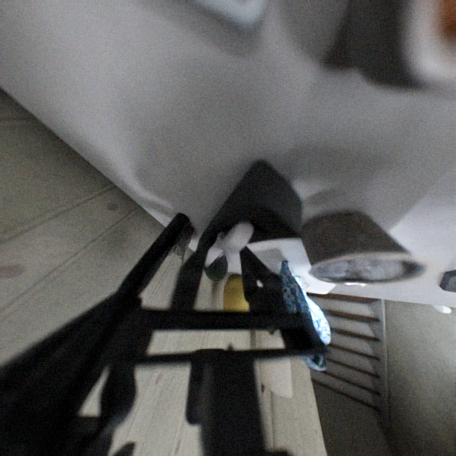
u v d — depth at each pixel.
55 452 0.058
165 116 0.086
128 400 0.072
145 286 0.112
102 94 0.084
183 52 0.062
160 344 0.201
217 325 0.067
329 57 0.054
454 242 0.140
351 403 1.648
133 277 0.106
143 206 0.186
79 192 0.139
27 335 0.100
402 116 0.062
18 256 0.101
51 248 0.116
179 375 0.226
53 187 0.122
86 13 0.059
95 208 0.149
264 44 0.055
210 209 0.155
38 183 0.114
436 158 0.071
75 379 0.076
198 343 0.285
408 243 0.156
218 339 0.367
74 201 0.134
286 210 0.067
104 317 0.076
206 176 0.117
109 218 0.161
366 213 0.105
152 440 0.172
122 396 0.071
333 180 0.093
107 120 0.097
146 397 0.172
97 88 0.082
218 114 0.078
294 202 0.078
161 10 0.054
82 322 0.074
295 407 0.883
